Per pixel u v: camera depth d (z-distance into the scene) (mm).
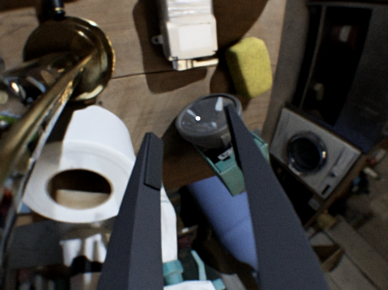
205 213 1202
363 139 973
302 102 1425
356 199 1539
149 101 270
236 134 68
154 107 280
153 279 59
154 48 226
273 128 1783
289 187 2187
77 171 256
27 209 270
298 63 1394
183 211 1888
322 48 1136
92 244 422
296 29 1171
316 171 1365
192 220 1573
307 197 2062
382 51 695
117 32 194
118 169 190
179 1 171
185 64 232
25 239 377
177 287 169
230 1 219
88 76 178
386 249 1162
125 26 194
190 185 1403
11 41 142
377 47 714
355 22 1104
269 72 277
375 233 1306
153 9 193
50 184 181
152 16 198
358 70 883
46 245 426
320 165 1314
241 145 64
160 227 77
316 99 1423
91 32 163
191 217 1575
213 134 224
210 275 1347
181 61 228
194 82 281
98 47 176
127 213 68
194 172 413
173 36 195
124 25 192
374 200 1328
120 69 225
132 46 213
